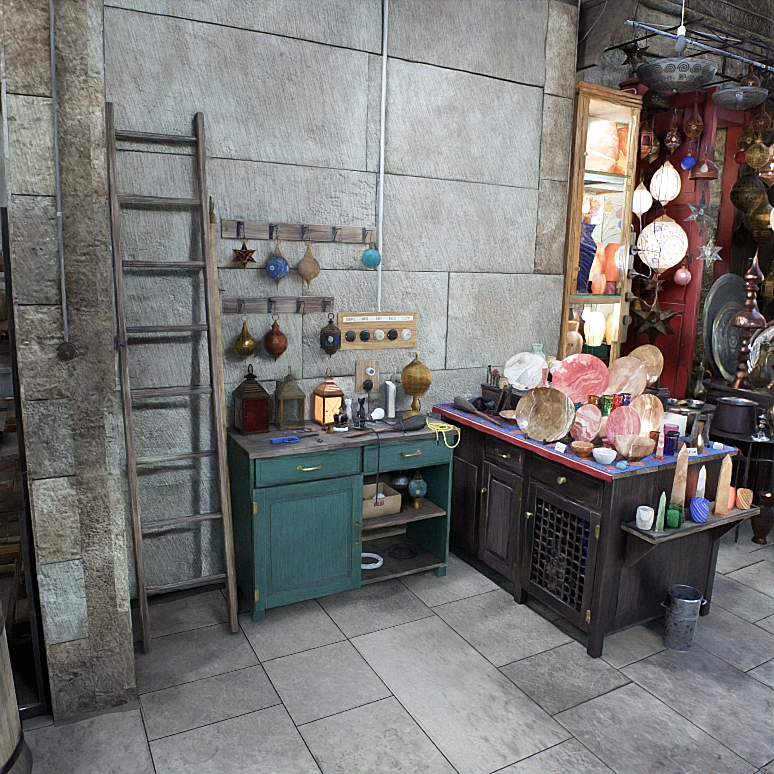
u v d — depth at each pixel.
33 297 2.004
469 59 3.475
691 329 4.639
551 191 3.903
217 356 2.855
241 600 3.178
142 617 2.692
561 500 2.890
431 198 3.519
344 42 3.135
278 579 2.976
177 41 2.780
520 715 2.405
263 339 3.199
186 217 2.935
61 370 2.080
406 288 3.530
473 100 3.536
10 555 3.231
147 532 3.099
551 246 3.979
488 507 3.401
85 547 2.215
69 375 2.094
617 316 4.404
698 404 4.340
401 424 3.170
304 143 3.136
